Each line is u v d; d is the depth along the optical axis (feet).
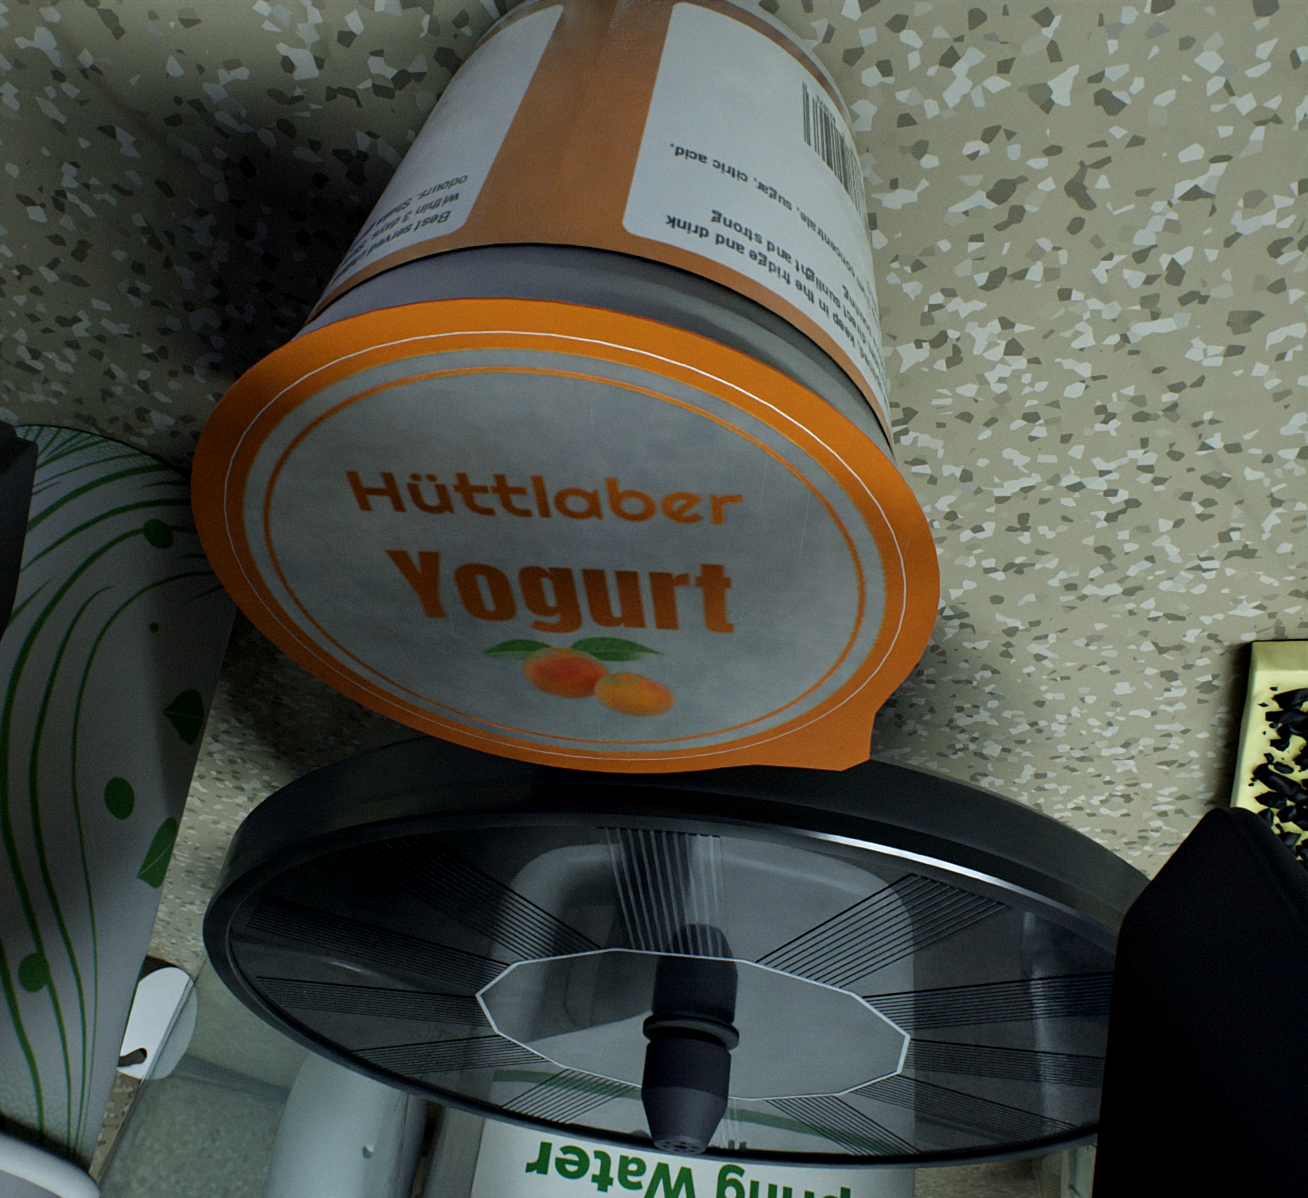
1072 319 0.551
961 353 0.573
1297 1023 0.218
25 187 0.561
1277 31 0.440
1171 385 0.574
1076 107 0.472
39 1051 0.528
